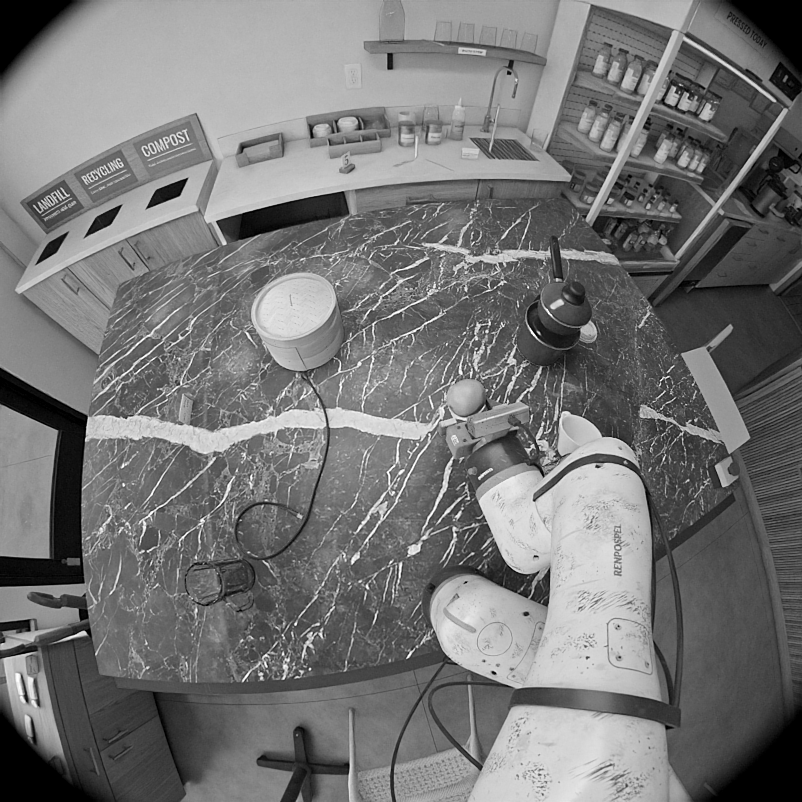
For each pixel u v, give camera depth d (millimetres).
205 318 841
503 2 711
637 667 127
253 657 497
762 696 785
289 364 745
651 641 148
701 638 1055
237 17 617
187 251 1127
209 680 462
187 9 519
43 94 494
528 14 755
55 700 446
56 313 1064
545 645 179
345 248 956
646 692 111
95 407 714
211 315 845
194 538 594
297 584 571
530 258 961
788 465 1071
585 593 190
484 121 1181
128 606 508
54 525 1027
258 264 930
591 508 250
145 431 692
